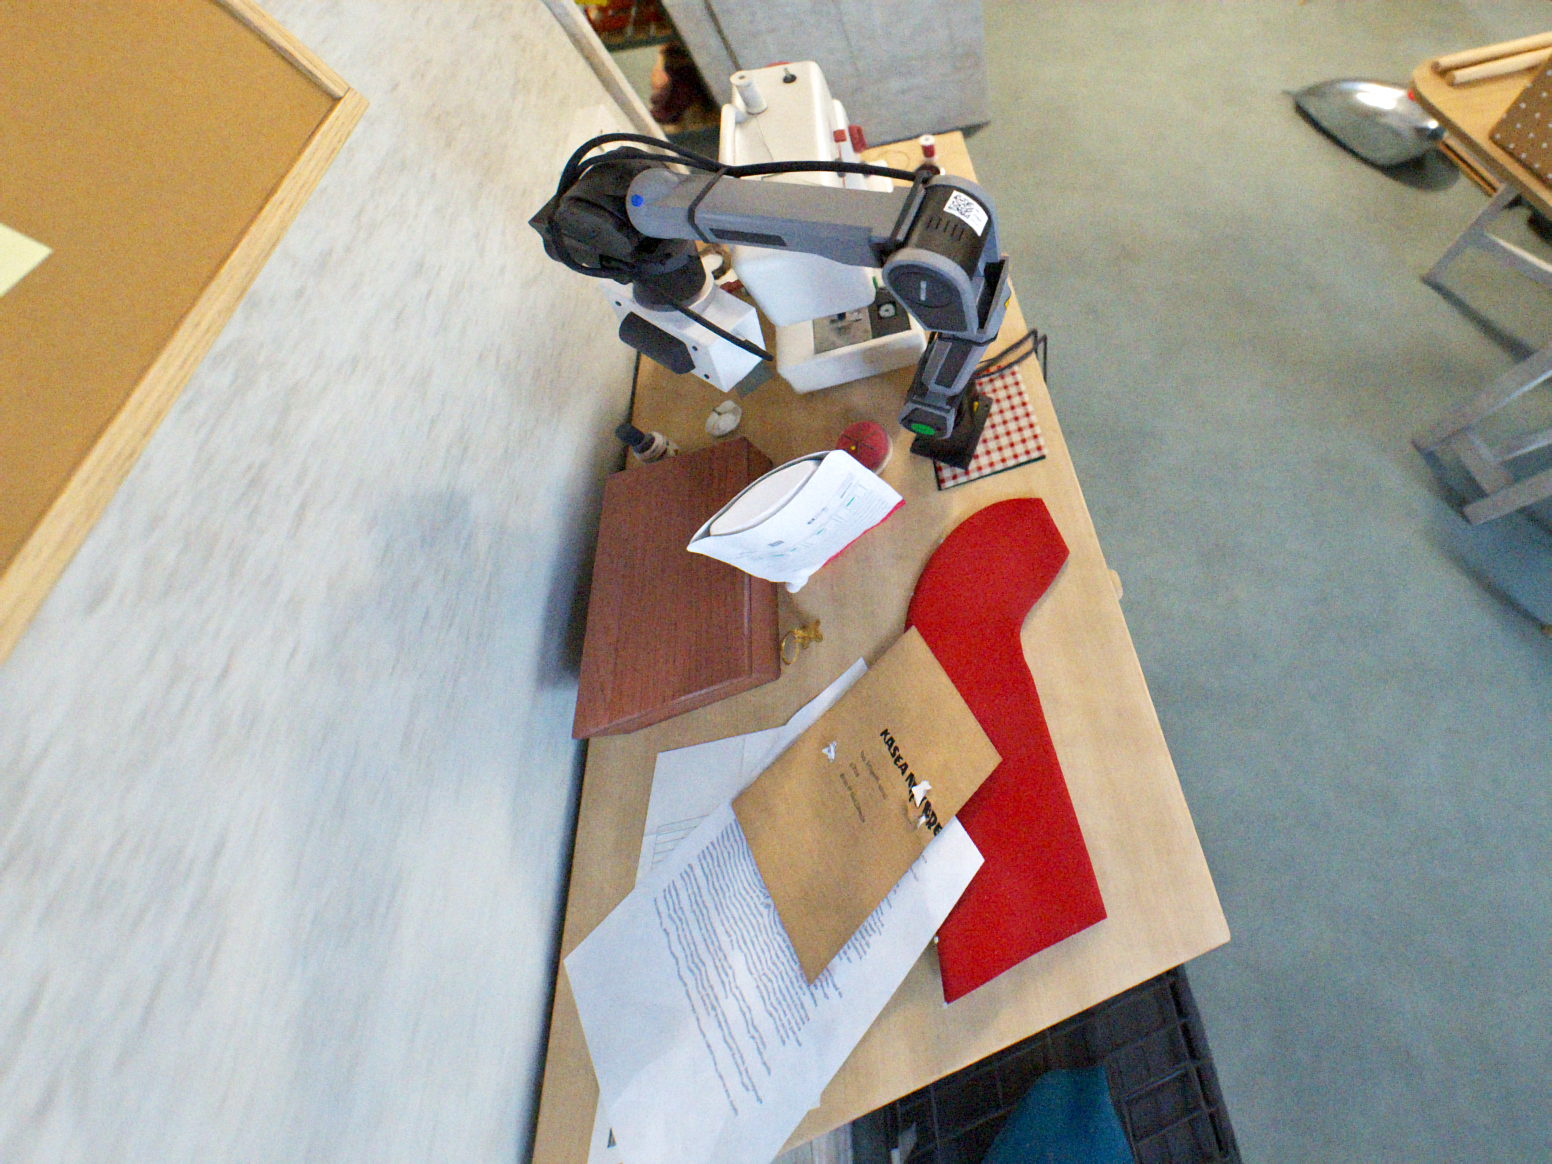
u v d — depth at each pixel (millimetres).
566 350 694
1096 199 2016
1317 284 1785
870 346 730
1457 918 981
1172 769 546
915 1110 860
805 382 749
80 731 280
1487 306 1730
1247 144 2182
